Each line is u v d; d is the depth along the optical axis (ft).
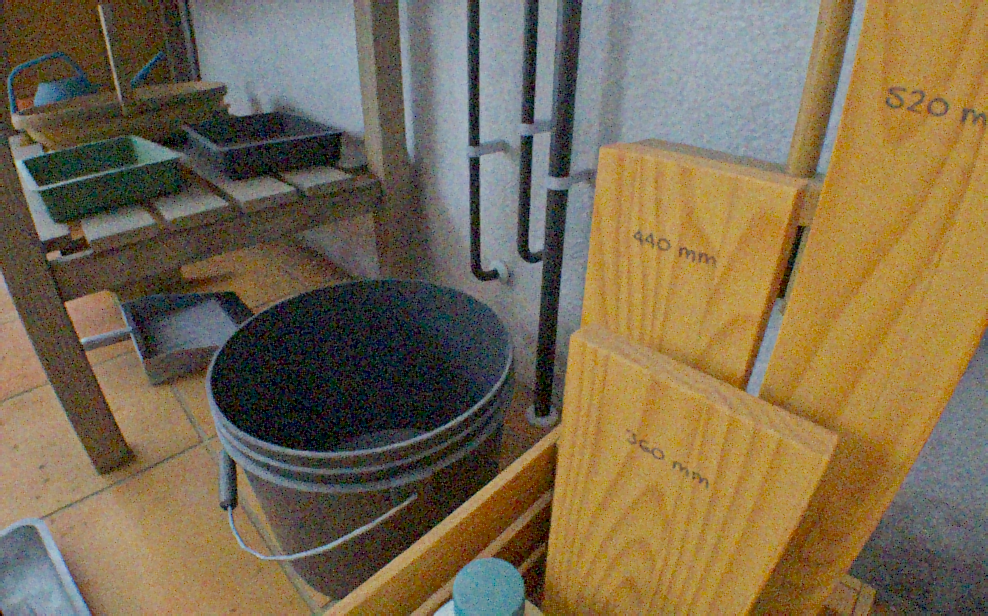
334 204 2.413
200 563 1.675
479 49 1.916
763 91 1.404
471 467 1.443
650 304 0.856
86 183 1.865
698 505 0.735
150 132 2.884
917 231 0.537
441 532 1.048
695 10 1.453
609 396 0.790
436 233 2.819
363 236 3.444
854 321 0.622
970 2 0.419
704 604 0.794
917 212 0.531
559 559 1.055
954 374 0.548
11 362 2.636
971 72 0.445
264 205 2.140
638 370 0.731
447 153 2.515
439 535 1.042
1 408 2.288
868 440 0.651
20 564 1.540
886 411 0.622
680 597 0.830
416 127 2.621
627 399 0.765
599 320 0.946
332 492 1.218
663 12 1.527
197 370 2.658
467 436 1.355
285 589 1.617
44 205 1.795
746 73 1.419
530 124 1.832
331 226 3.749
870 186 0.560
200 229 2.008
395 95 2.393
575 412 0.859
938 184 0.506
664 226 0.788
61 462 2.022
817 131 1.151
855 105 0.543
